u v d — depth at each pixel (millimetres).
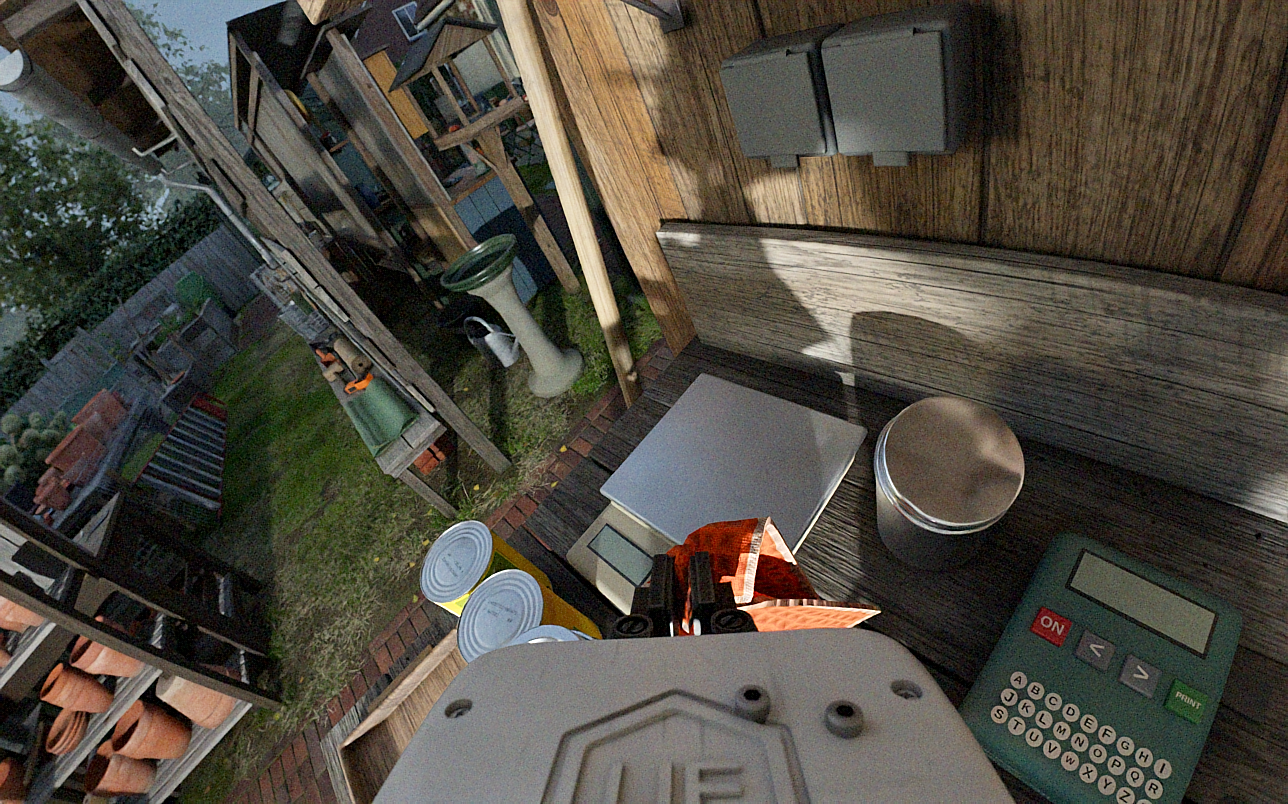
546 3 400
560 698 80
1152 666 185
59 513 2300
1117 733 177
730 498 387
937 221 316
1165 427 255
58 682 1016
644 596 155
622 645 96
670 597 140
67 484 2598
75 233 10822
